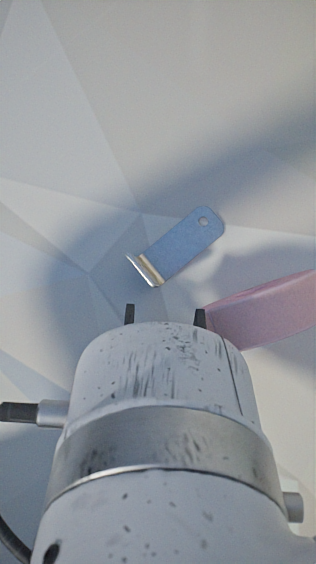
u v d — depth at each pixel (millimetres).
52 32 295
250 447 136
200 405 139
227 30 287
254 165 285
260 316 217
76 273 292
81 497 121
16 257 295
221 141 287
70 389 292
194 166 288
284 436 283
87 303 292
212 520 112
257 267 285
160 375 162
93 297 292
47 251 294
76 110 293
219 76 287
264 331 217
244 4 287
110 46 292
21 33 296
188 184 288
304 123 284
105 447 130
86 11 293
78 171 293
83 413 157
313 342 282
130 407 139
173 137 289
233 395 165
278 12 285
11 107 296
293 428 283
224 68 287
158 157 289
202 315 215
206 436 130
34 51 295
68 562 109
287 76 284
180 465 122
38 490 293
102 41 292
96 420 140
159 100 290
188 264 288
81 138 293
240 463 129
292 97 284
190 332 183
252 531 115
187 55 289
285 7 285
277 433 283
